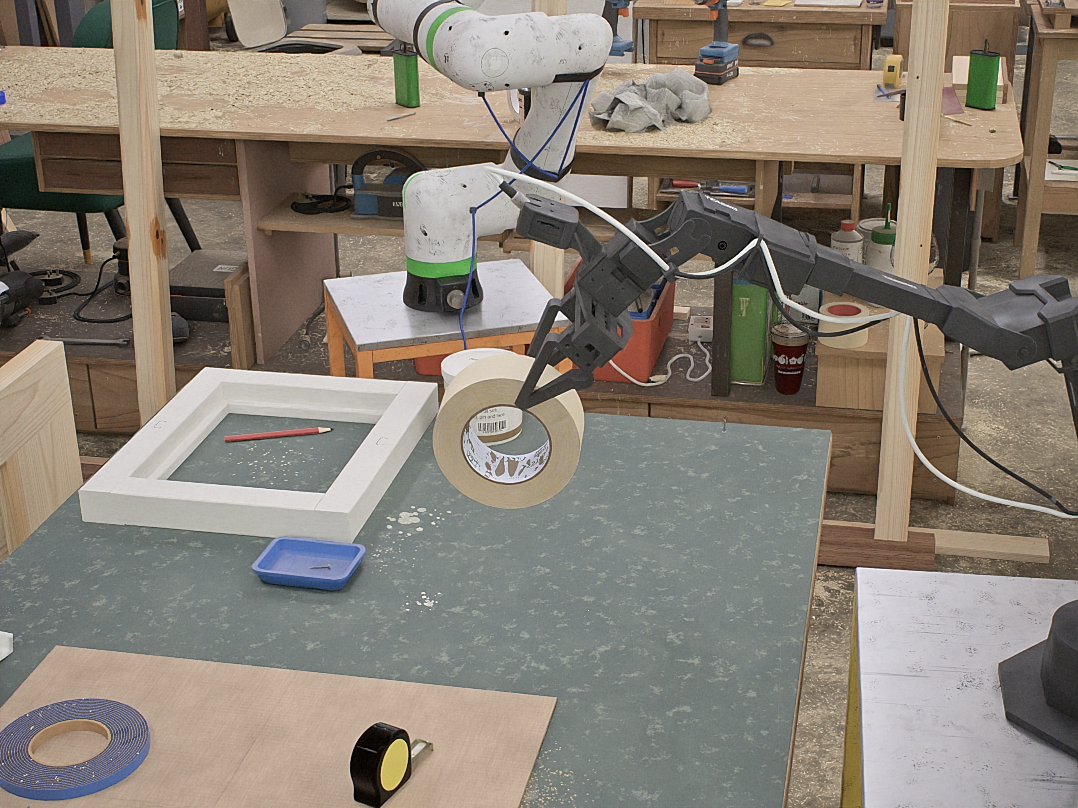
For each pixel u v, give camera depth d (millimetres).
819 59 5213
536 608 1866
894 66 4005
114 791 1565
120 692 1717
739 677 1732
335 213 4116
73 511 2103
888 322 3924
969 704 1633
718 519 2053
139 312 3834
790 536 2010
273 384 2354
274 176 4154
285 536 1985
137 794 1560
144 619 1859
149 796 1557
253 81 4186
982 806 1487
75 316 4492
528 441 2269
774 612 1849
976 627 1763
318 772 1586
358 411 2332
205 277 4482
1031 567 3657
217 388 2355
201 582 1933
